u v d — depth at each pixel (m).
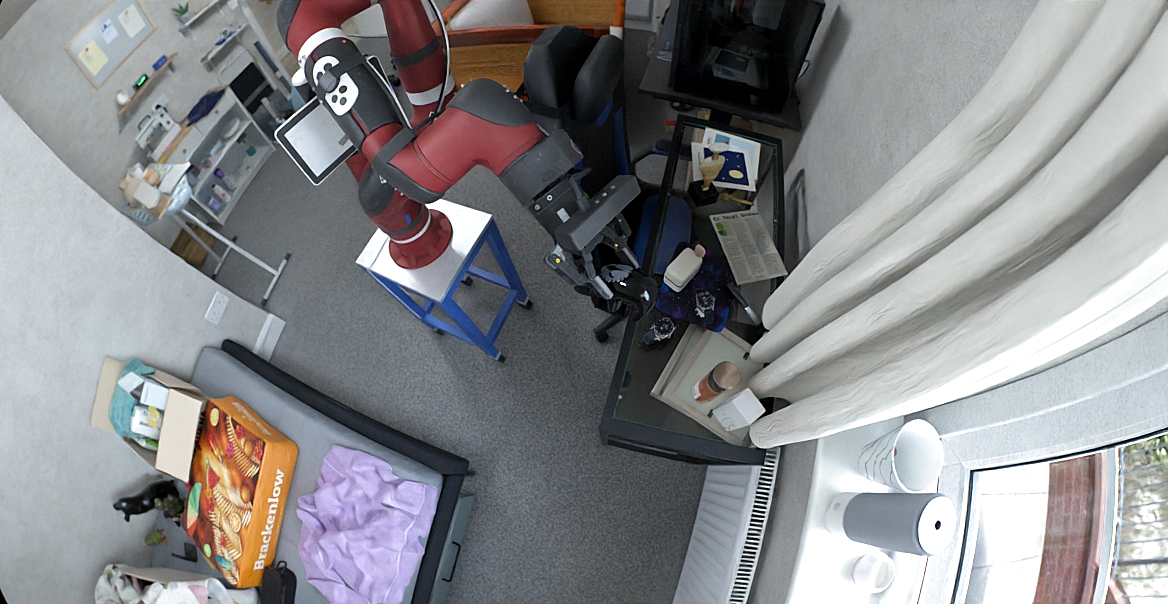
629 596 1.158
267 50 2.002
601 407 1.482
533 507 1.312
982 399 0.413
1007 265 0.210
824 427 0.424
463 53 1.589
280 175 2.132
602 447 1.414
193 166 1.662
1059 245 0.168
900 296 0.317
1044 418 0.305
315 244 1.844
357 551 0.791
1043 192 0.149
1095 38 0.067
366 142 0.421
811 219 1.011
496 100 0.414
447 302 0.997
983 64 0.309
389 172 0.433
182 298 0.985
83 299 0.501
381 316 1.650
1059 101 0.119
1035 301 0.156
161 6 0.900
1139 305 0.093
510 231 1.840
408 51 0.560
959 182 0.250
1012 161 0.181
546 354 1.576
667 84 1.223
